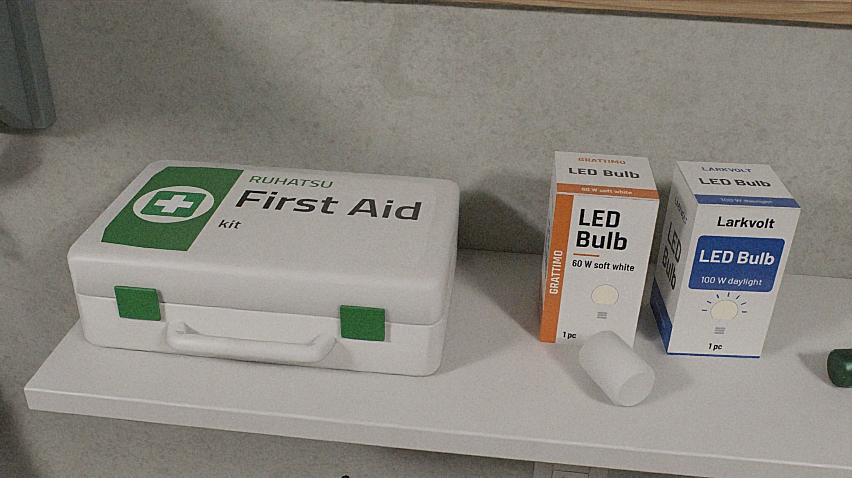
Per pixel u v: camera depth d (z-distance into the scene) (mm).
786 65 591
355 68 630
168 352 560
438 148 654
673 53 597
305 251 537
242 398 526
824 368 565
